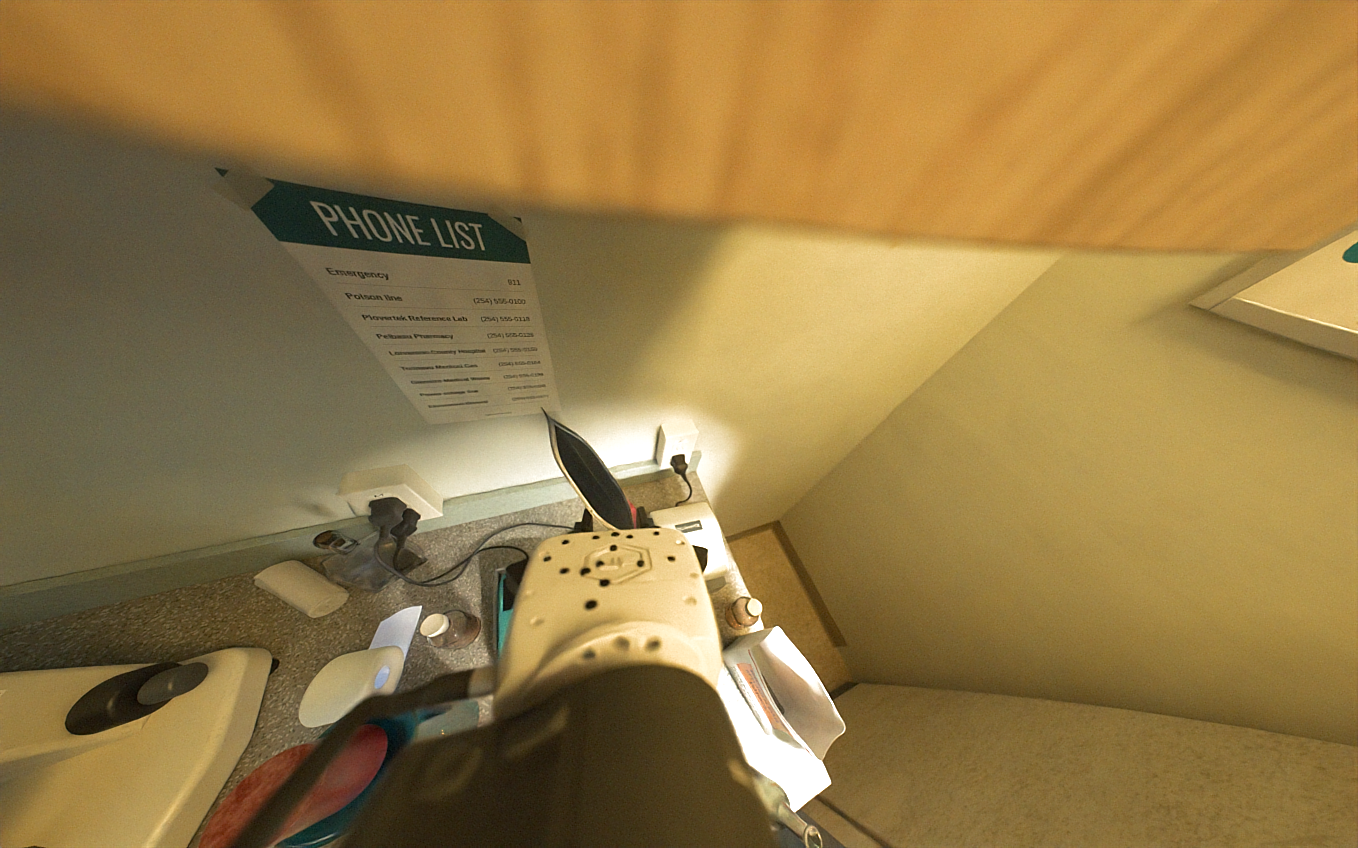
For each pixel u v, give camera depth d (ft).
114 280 0.769
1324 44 0.167
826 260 1.381
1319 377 1.504
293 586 1.501
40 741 1.044
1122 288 1.850
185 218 0.723
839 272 1.462
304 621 1.540
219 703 1.253
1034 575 2.419
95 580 1.356
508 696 0.352
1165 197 0.214
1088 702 2.323
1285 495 1.603
